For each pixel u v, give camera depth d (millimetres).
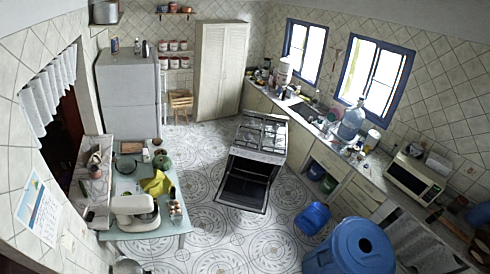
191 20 3205
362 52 3386
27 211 341
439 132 571
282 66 2747
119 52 2153
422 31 898
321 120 1829
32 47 673
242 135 1859
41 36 762
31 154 514
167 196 1251
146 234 877
